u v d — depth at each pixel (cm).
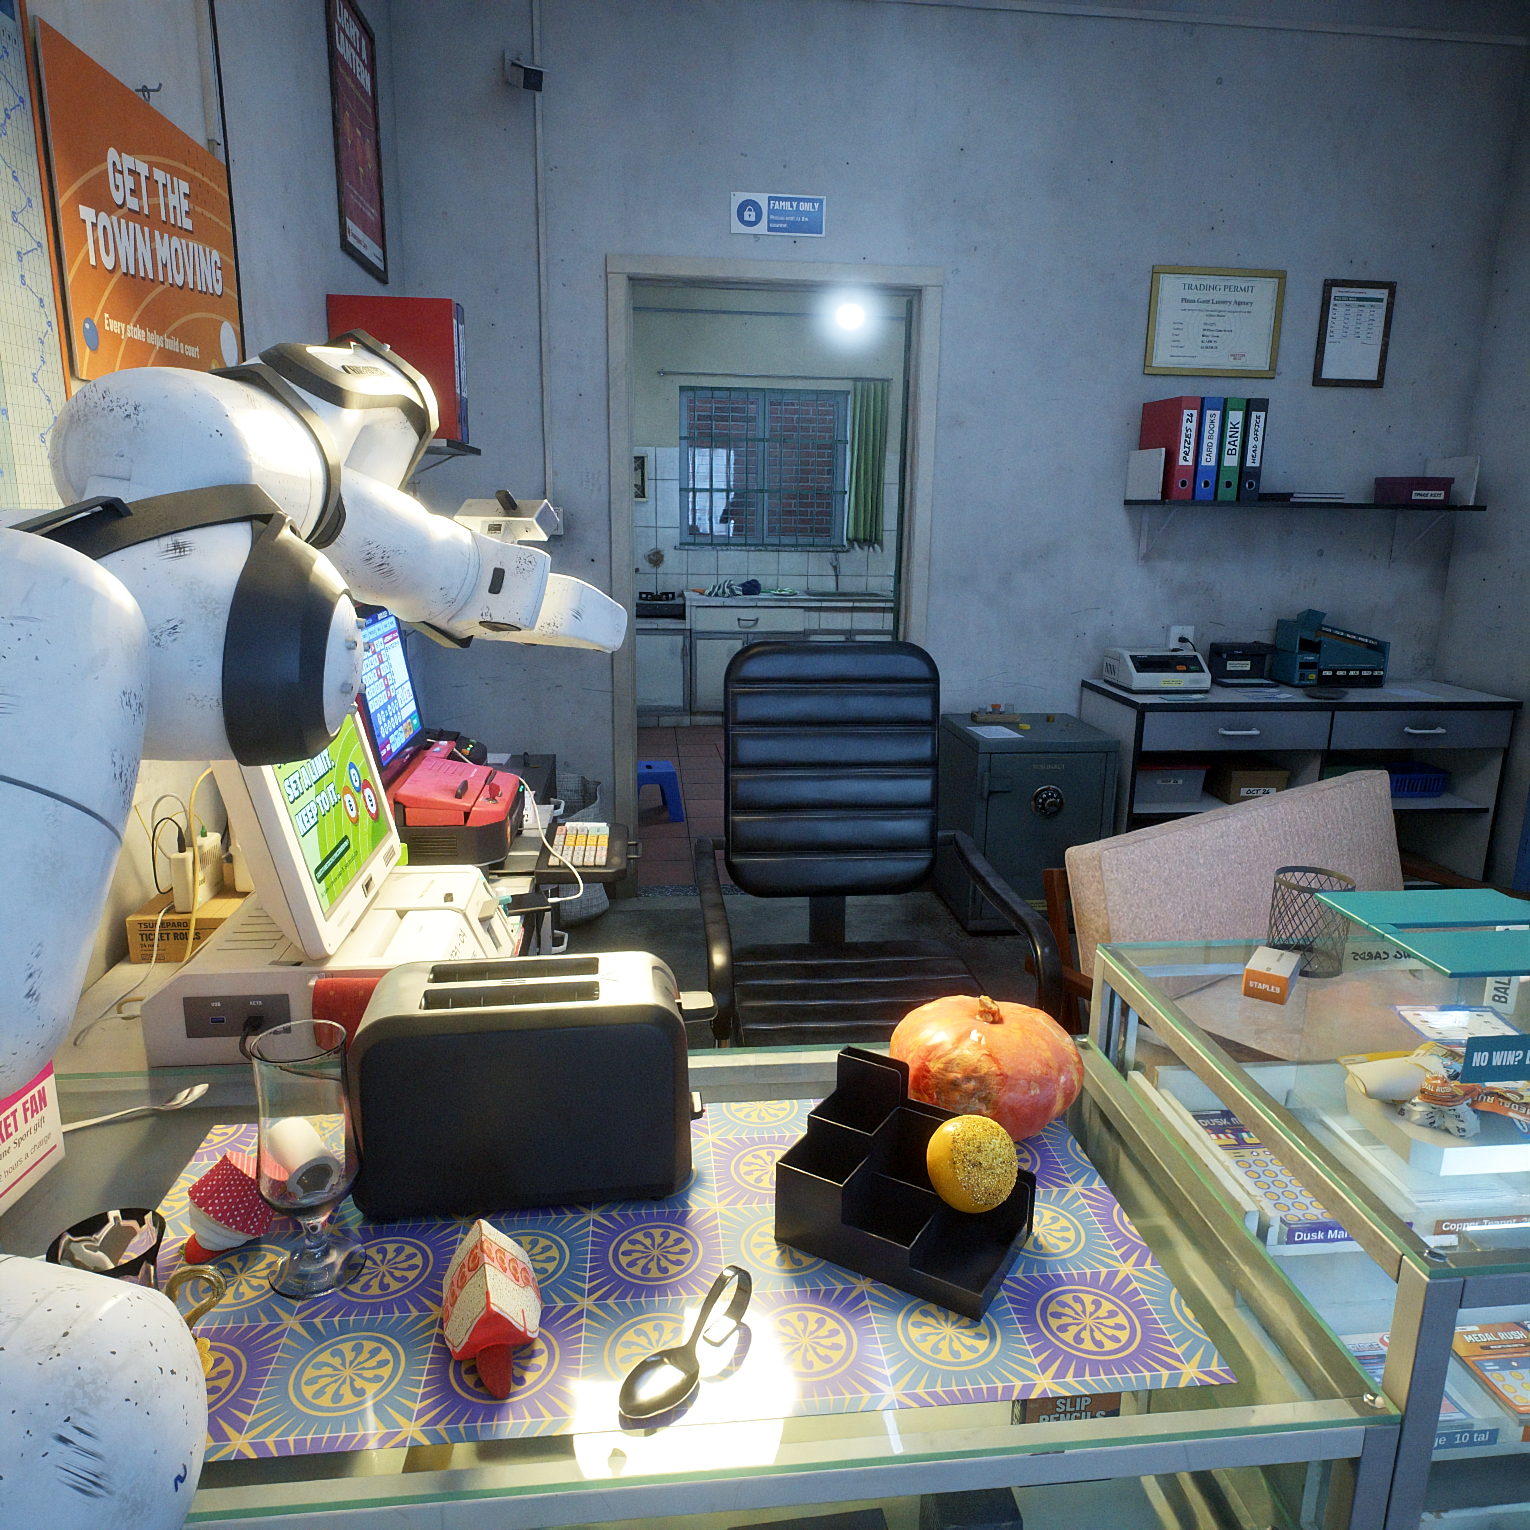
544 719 373.0
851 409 713.1
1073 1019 218.6
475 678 367.4
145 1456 29.2
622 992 92.5
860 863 236.1
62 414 52.0
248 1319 79.6
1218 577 388.4
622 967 97.4
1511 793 369.3
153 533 48.7
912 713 234.5
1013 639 385.1
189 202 173.7
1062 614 385.0
